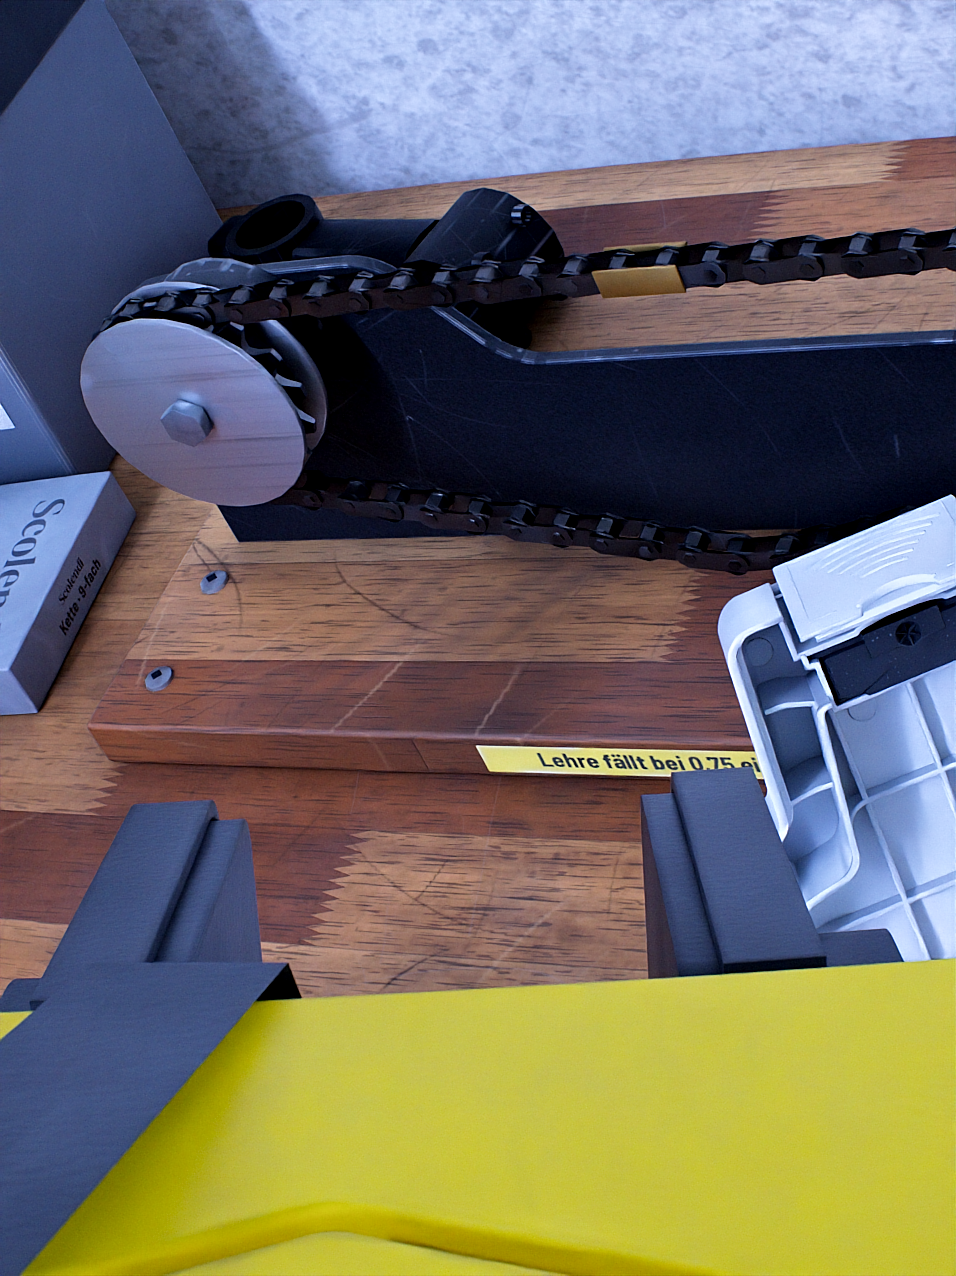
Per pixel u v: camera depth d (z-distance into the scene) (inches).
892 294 31.38
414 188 37.85
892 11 33.42
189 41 38.61
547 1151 2.64
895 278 31.60
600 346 32.98
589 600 28.25
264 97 38.96
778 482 27.29
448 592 29.32
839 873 17.56
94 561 33.27
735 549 26.48
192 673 30.09
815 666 17.17
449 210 33.56
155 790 29.92
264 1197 2.56
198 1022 2.99
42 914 29.08
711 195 34.60
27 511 33.83
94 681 31.96
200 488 28.57
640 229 34.65
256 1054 3.01
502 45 36.45
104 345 27.28
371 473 29.69
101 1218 2.53
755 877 5.16
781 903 4.98
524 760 27.32
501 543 29.60
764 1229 2.41
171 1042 2.91
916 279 31.42
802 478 27.10
